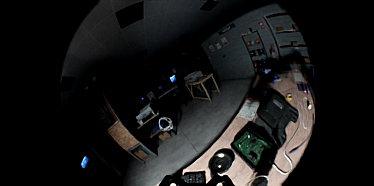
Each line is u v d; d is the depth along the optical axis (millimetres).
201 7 1483
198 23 2672
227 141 417
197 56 5516
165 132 1971
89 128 2212
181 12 1520
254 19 946
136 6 602
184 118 2571
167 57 4697
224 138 451
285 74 417
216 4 1380
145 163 1345
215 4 1378
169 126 1806
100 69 997
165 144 1815
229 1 1154
